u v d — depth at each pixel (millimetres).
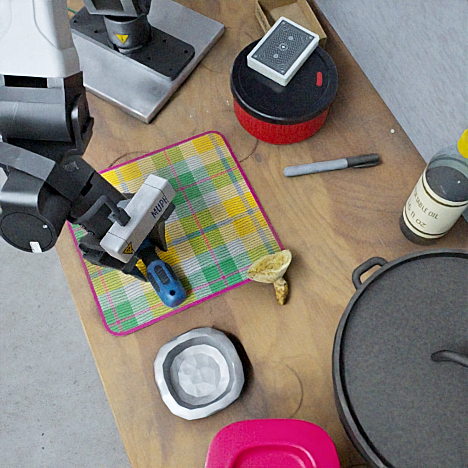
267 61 780
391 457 546
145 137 836
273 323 719
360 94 870
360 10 831
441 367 577
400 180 807
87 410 1505
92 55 879
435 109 751
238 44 911
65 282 1655
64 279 1659
